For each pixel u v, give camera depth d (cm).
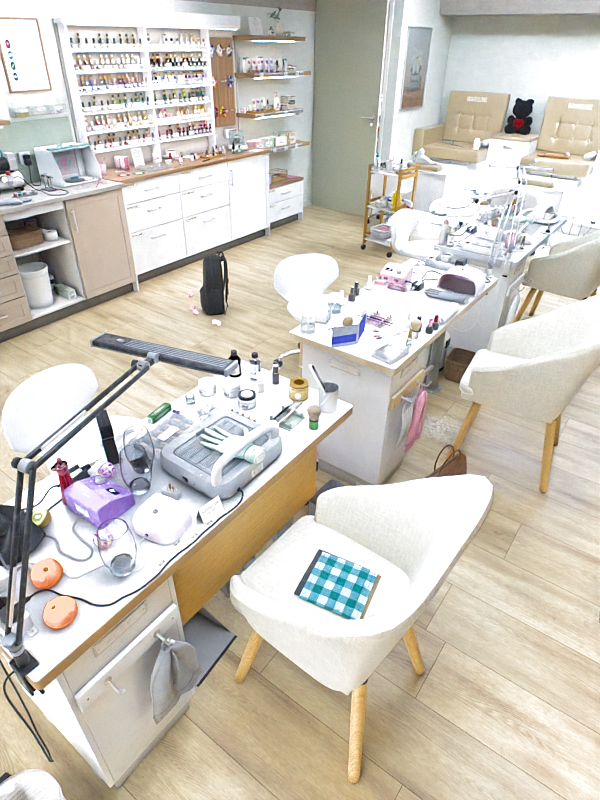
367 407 224.5
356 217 652.3
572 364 208.6
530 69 596.6
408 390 227.0
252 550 169.7
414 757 158.2
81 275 402.0
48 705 142.0
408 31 548.1
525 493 252.8
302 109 583.6
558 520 238.4
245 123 557.4
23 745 159.7
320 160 661.9
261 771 154.9
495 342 269.9
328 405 175.1
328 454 253.6
